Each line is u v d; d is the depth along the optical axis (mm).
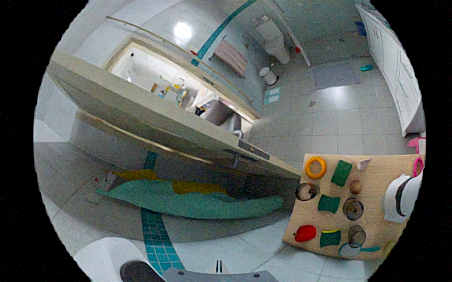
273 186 1279
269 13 1244
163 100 218
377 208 136
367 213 167
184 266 173
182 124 247
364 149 625
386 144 411
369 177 219
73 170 203
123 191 310
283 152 1347
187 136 345
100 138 580
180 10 897
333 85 1018
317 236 288
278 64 1926
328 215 300
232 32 1505
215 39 1295
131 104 191
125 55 1420
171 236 286
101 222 146
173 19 874
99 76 116
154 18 717
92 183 270
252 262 242
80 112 415
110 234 135
